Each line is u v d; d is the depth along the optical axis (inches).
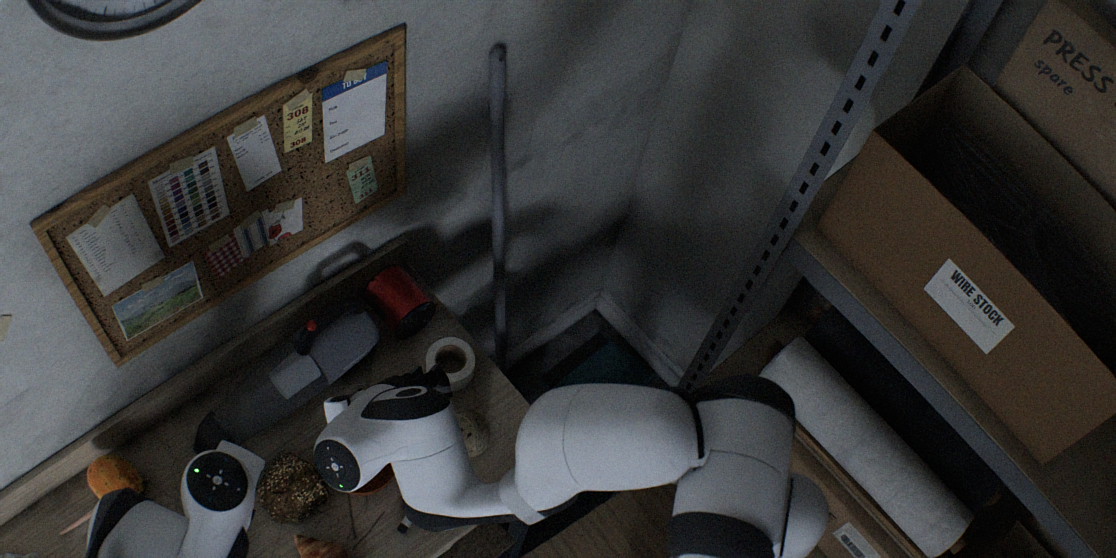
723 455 31.26
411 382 45.63
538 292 85.62
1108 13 37.39
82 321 40.59
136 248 39.72
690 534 29.99
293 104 41.11
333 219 51.17
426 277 66.40
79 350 41.89
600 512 57.50
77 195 34.38
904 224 38.79
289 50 38.76
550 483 33.40
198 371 51.17
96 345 42.79
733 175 70.68
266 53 37.77
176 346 48.76
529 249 76.43
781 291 73.41
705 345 55.11
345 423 38.67
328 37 40.06
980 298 36.87
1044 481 37.45
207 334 50.39
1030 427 37.56
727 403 32.61
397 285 55.81
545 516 35.36
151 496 48.49
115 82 32.06
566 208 75.59
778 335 69.15
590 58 59.49
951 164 46.17
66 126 31.50
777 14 57.57
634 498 58.41
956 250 36.82
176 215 40.39
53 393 42.38
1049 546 52.44
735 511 29.98
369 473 37.83
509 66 53.29
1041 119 40.22
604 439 31.11
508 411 55.95
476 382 56.76
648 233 85.22
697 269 81.77
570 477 32.46
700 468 31.45
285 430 52.70
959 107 43.71
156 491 48.74
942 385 39.82
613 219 85.49
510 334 88.71
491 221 67.32
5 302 35.07
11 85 27.73
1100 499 37.22
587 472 31.79
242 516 32.72
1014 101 41.12
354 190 50.46
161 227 40.17
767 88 62.32
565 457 32.15
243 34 35.81
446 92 50.66
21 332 37.27
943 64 47.09
